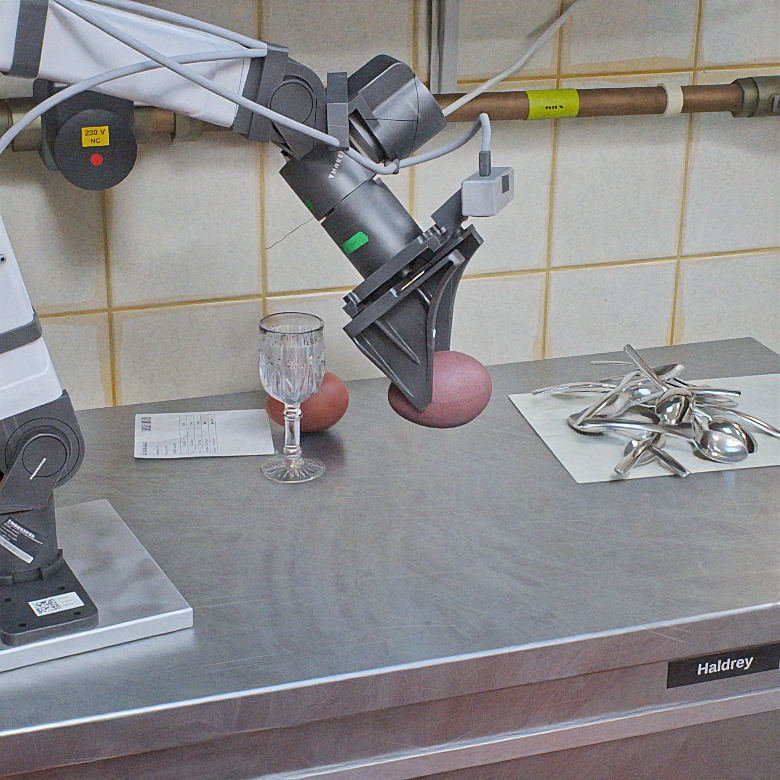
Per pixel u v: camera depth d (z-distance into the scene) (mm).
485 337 1709
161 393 1615
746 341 1782
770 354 1746
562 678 1203
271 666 1150
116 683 1127
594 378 1673
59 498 1396
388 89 1188
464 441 1520
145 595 1208
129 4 1071
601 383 1592
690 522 1370
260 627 1200
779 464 1479
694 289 1770
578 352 1752
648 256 1736
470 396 1208
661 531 1354
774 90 1637
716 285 1777
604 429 1518
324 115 1153
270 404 1513
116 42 1094
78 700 1107
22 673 1137
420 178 1619
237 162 1553
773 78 1646
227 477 1440
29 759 1084
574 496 1414
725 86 1633
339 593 1249
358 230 1188
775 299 1808
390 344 1195
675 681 1271
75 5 1052
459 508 1389
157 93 1116
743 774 1337
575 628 1205
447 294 1248
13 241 1512
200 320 1600
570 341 1744
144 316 1580
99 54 1092
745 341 1782
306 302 1629
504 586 1263
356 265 1206
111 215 1533
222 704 1116
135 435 1518
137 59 1103
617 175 1689
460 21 1572
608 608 1233
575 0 1602
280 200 1581
